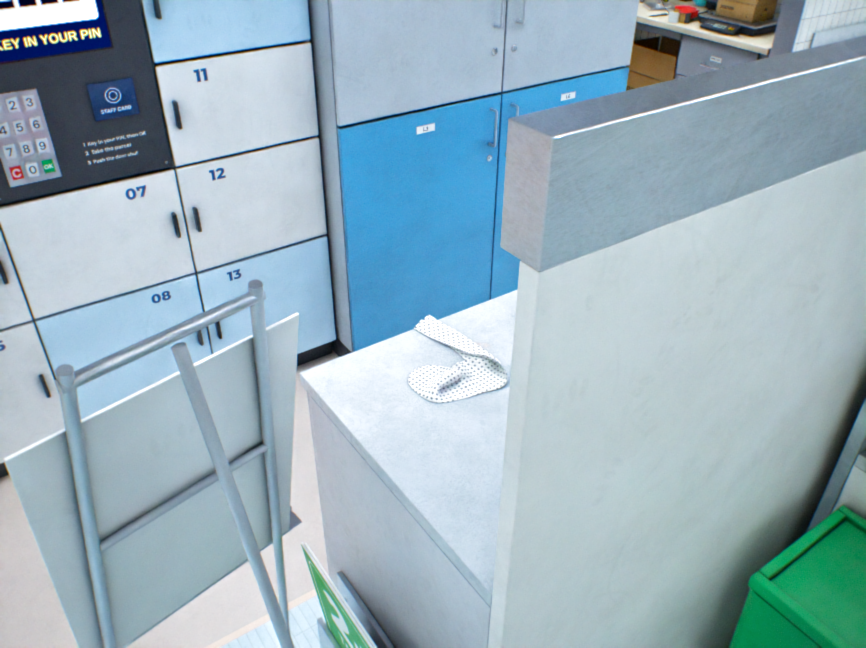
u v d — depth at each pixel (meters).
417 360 1.432
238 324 2.569
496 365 1.416
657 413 0.962
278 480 1.265
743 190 0.823
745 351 1.027
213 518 1.180
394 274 2.716
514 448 0.825
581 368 0.805
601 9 2.680
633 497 1.043
